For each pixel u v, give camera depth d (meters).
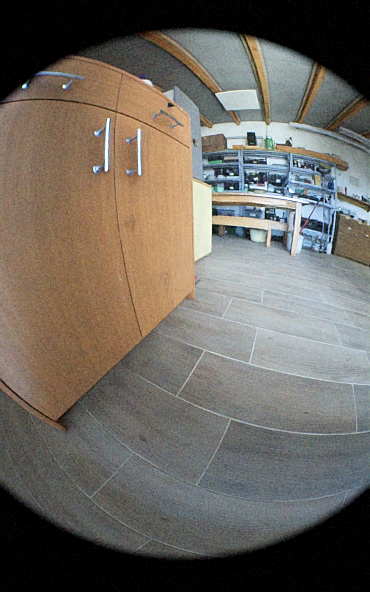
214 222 2.322
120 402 0.334
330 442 0.137
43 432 0.177
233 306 0.741
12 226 0.113
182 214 0.532
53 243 0.191
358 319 0.520
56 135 0.096
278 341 0.512
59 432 0.202
